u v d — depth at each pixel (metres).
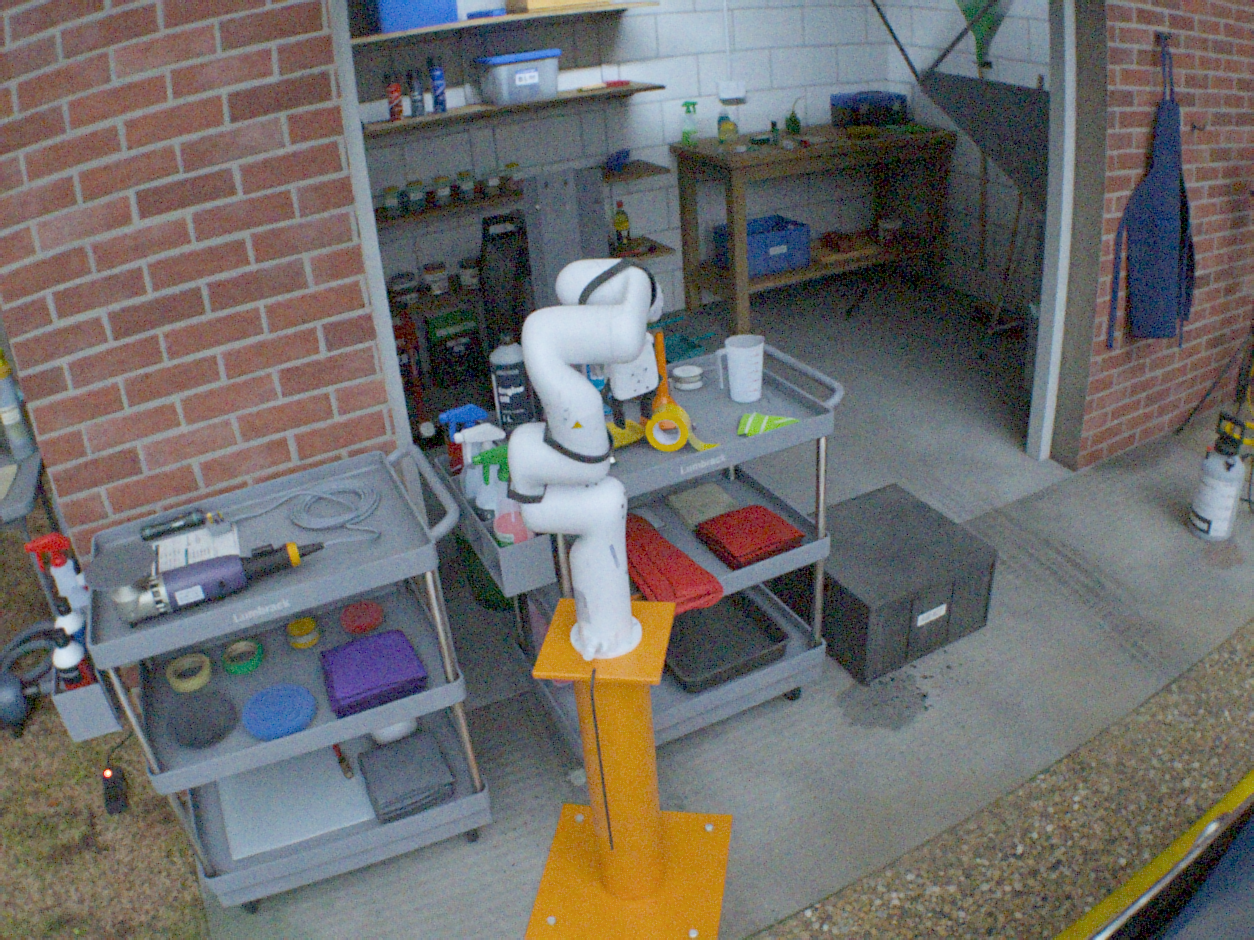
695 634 2.529
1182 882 1.050
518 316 3.403
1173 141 2.871
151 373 1.869
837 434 3.846
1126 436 3.514
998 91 3.175
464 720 1.950
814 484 3.514
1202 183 3.186
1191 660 2.446
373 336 2.068
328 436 2.111
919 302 5.154
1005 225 4.799
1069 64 2.832
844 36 5.025
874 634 2.475
